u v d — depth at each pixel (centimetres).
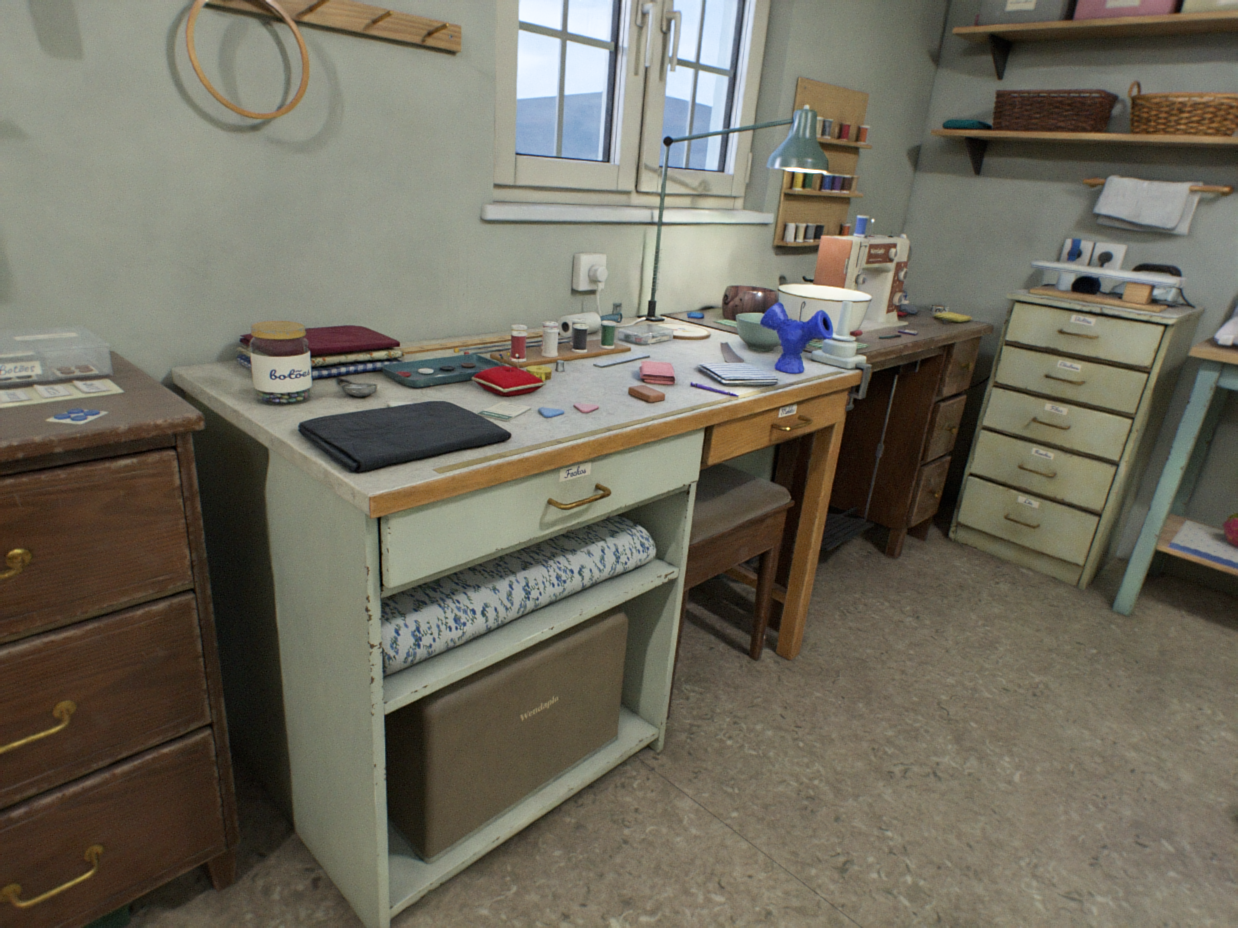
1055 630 220.8
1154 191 235.3
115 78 112.3
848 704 181.8
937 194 287.4
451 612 114.6
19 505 87.2
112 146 114.4
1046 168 261.5
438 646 112.1
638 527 145.2
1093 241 255.8
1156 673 204.7
